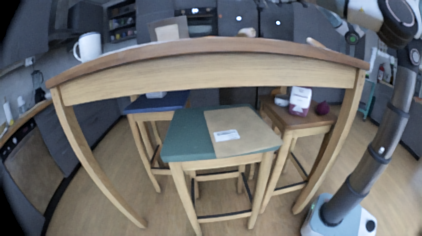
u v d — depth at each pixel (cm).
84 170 103.9
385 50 140.3
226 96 218.5
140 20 152.6
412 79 14.1
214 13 164.4
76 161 98.0
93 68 24.0
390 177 70.3
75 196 70.5
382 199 55.7
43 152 51.4
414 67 12.0
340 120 46.6
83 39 24.7
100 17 142.1
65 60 110.2
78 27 100.6
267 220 78.0
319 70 34.1
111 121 184.4
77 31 96.2
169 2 148.0
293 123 51.1
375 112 170.5
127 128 192.9
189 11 158.8
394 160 86.8
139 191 97.7
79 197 71.8
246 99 224.4
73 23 94.0
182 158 37.2
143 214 78.7
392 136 24.3
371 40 172.4
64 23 74.2
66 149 83.3
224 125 50.5
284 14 167.9
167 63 29.5
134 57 25.2
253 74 33.0
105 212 70.1
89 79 27.3
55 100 25.1
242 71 32.4
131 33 186.7
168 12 154.9
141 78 30.1
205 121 54.3
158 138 111.7
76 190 77.0
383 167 27.5
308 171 114.5
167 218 79.3
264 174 47.6
